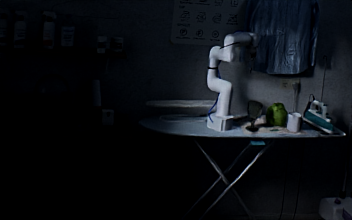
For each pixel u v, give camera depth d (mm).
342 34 3185
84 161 2504
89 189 2531
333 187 3288
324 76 3013
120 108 2944
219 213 3141
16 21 2648
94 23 2864
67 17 2729
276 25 2974
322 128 2789
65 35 2712
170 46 2967
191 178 3078
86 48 2843
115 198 2563
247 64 2785
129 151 2545
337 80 3211
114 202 2564
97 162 2518
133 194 3014
